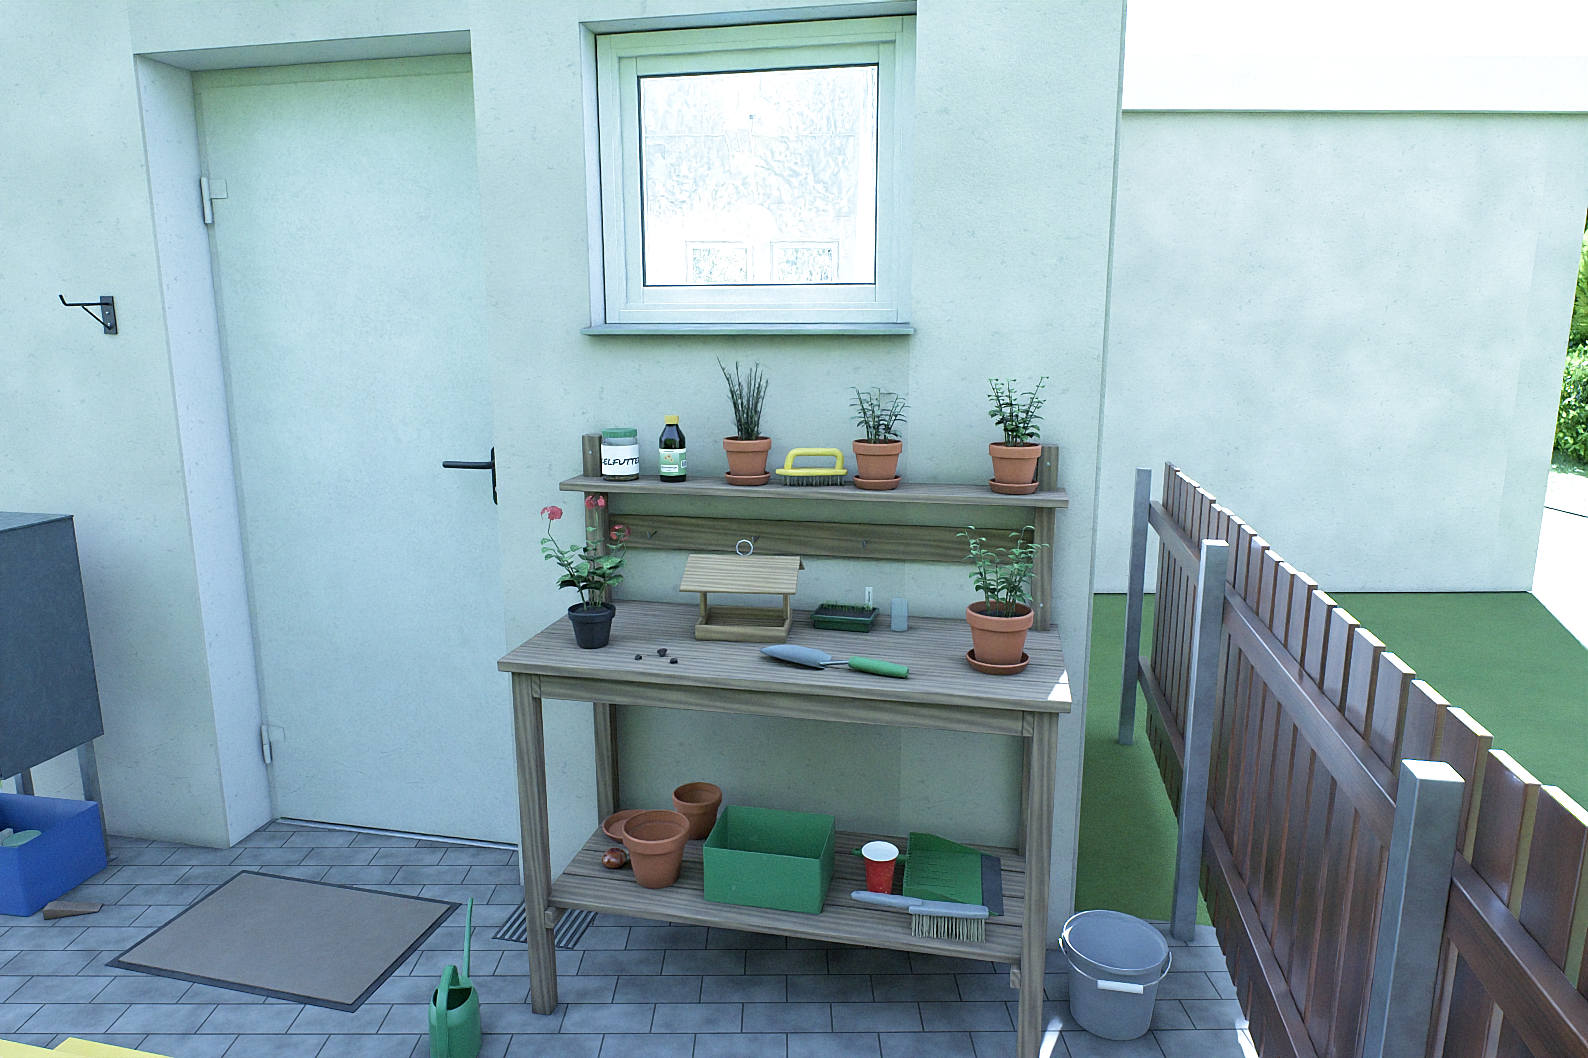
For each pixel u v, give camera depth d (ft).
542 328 8.048
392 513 9.345
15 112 8.664
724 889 7.189
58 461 9.275
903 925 6.946
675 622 7.695
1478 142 17.337
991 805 8.040
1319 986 5.531
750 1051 7.035
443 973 6.807
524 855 7.172
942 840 7.866
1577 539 23.527
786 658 6.778
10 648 8.278
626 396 8.012
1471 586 18.900
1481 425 18.303
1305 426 18.291
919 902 6.835
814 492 7.301
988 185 7.150
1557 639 16.146
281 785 10.217
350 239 8.903
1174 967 7.935
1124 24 6.809
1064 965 7.967
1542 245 17.682
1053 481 7.241
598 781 8.493
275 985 7.704
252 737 10.022
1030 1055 6.655
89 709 9.037
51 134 8.632
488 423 8.969
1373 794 4.578
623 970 7.920
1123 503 18.554
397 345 9.006
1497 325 17.952
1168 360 18.046
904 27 7.343
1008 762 7.942
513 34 7.641
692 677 6.560
